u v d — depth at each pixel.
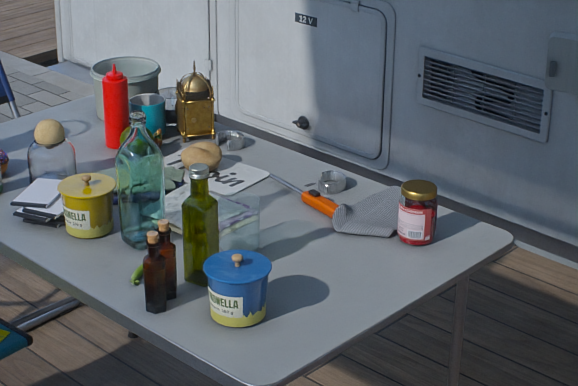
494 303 3.208
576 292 3.267
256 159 2.388
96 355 2.936
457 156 3.775
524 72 3.478
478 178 3.741
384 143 3.983
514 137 3.584
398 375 2.870
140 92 2.545
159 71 2.577
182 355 1.758
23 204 2.099
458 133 3.741
